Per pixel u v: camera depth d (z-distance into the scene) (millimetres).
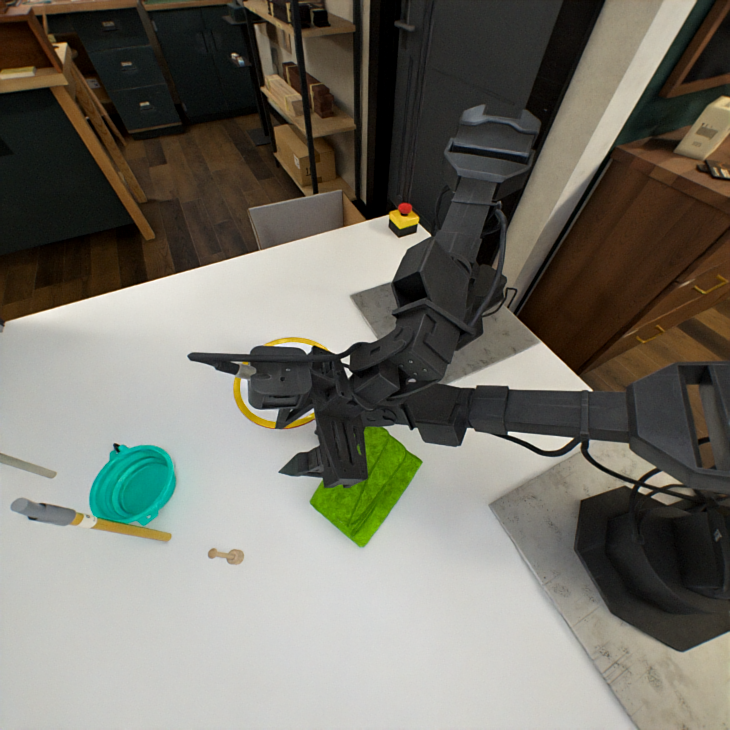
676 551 433
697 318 1755
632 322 1116
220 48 2989
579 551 496
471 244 313
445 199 1635
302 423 589
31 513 301
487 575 493
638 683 418
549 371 709
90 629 459
